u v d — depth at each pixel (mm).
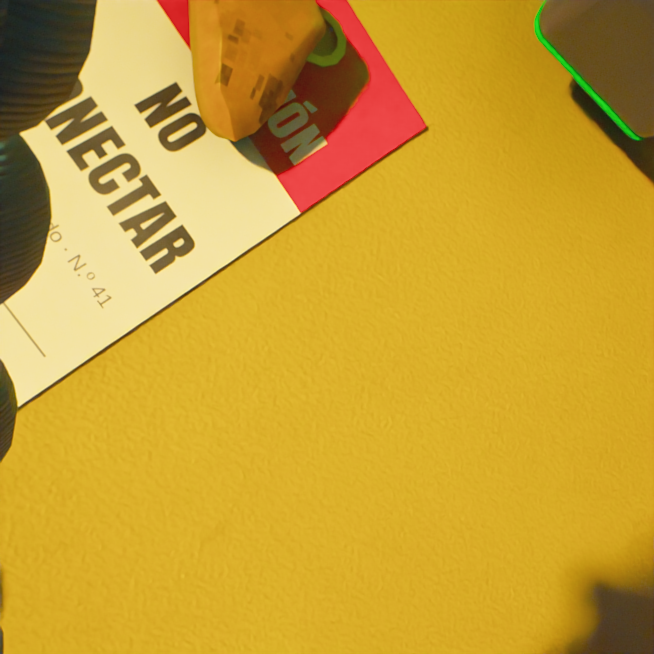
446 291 279
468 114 291
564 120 310
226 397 241
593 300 306
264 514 243
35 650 212
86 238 228
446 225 281
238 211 248
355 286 264
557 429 293
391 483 262
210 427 238
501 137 296
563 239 303
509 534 279
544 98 307
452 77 289
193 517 233
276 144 256
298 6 239
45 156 225
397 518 261
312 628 245
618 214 316
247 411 244
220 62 227
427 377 272
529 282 294
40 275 221
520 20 306
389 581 258
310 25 241
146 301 233
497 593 275
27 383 217
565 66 274
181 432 235
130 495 227
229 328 244
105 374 227
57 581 216
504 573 277
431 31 287
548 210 302
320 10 267
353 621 251
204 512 235
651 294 320
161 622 227
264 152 254
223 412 241
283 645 241
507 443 283
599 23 256
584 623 289
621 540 300
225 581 235
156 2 244
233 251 246
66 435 221
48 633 214
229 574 236
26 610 212
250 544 240
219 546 236
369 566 255
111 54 236
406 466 265
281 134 257
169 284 236
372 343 264
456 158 286
